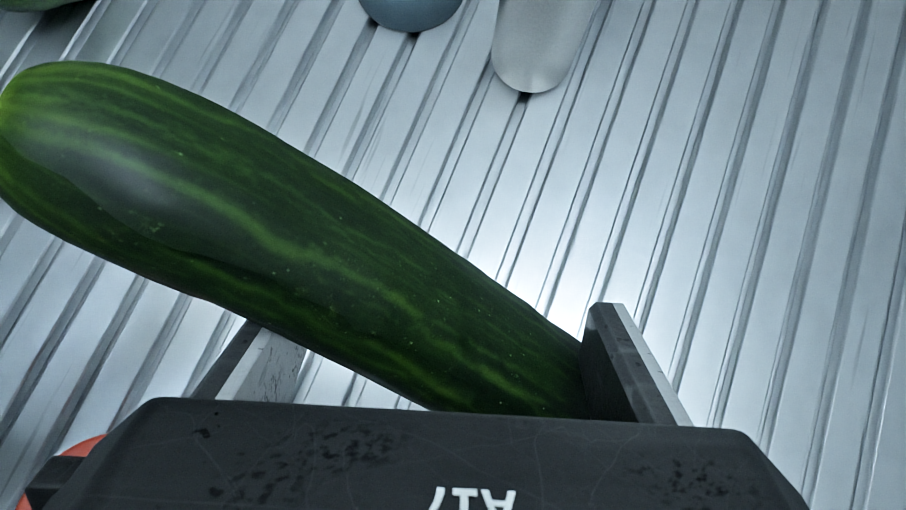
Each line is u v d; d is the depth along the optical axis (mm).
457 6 481
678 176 468
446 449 81
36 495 87
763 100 474
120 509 70
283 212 103
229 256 98
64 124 87
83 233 91
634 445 83
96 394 400
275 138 113
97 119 89
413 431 83
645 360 123
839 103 489
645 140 475
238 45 472
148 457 77
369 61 472
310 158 119
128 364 406
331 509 71
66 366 404
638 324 437
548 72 434
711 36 488
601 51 481
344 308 110
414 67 472
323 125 469
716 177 456
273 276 102
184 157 94
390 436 82
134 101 93
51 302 415
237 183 99
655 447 83
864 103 476
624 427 86
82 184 87
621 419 117
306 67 482
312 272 106
